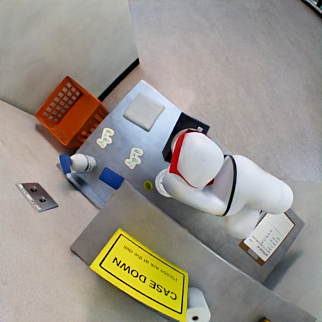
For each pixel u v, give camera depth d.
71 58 1.051
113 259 0.301
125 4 1.039
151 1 2.015
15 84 0.798
